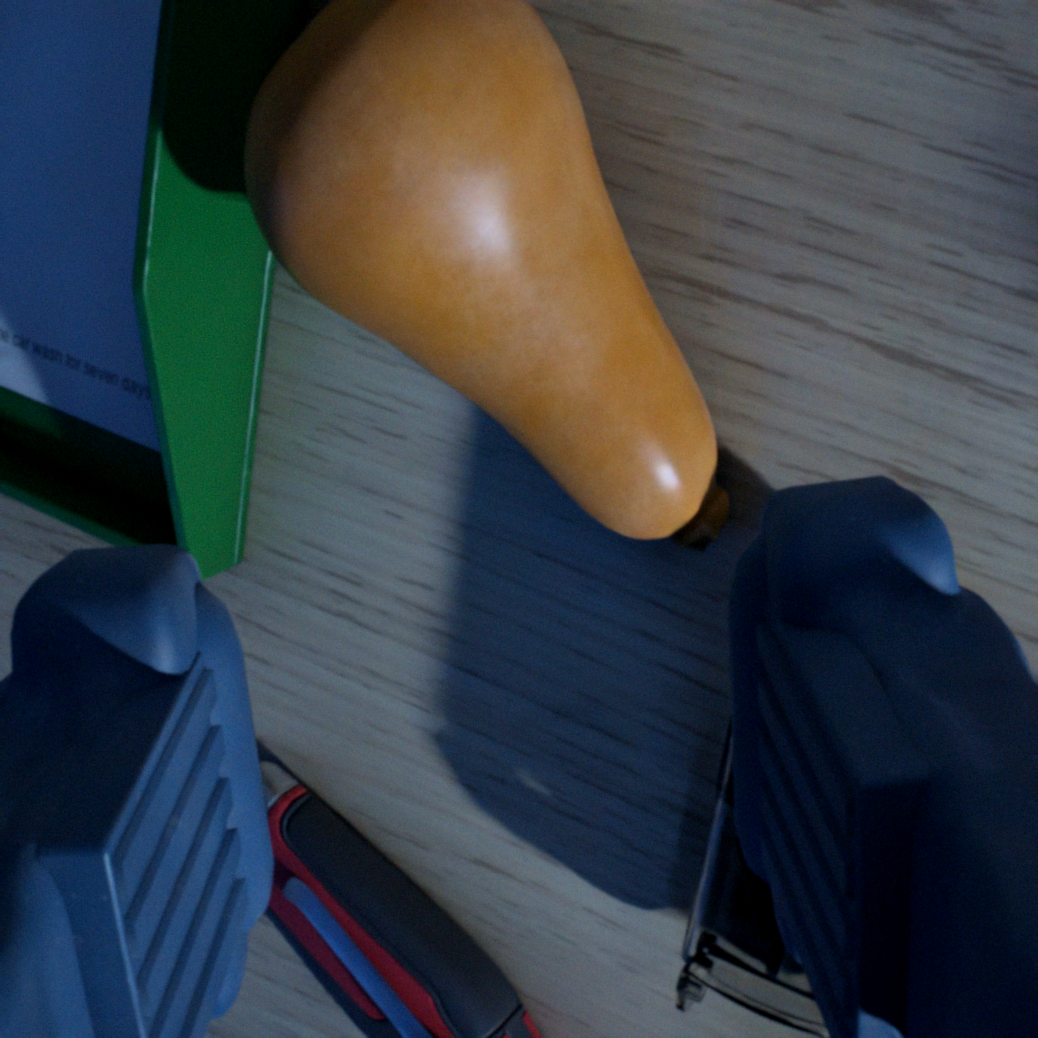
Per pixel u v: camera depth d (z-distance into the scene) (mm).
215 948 138
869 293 324
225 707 143
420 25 296
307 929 400
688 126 334
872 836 114
